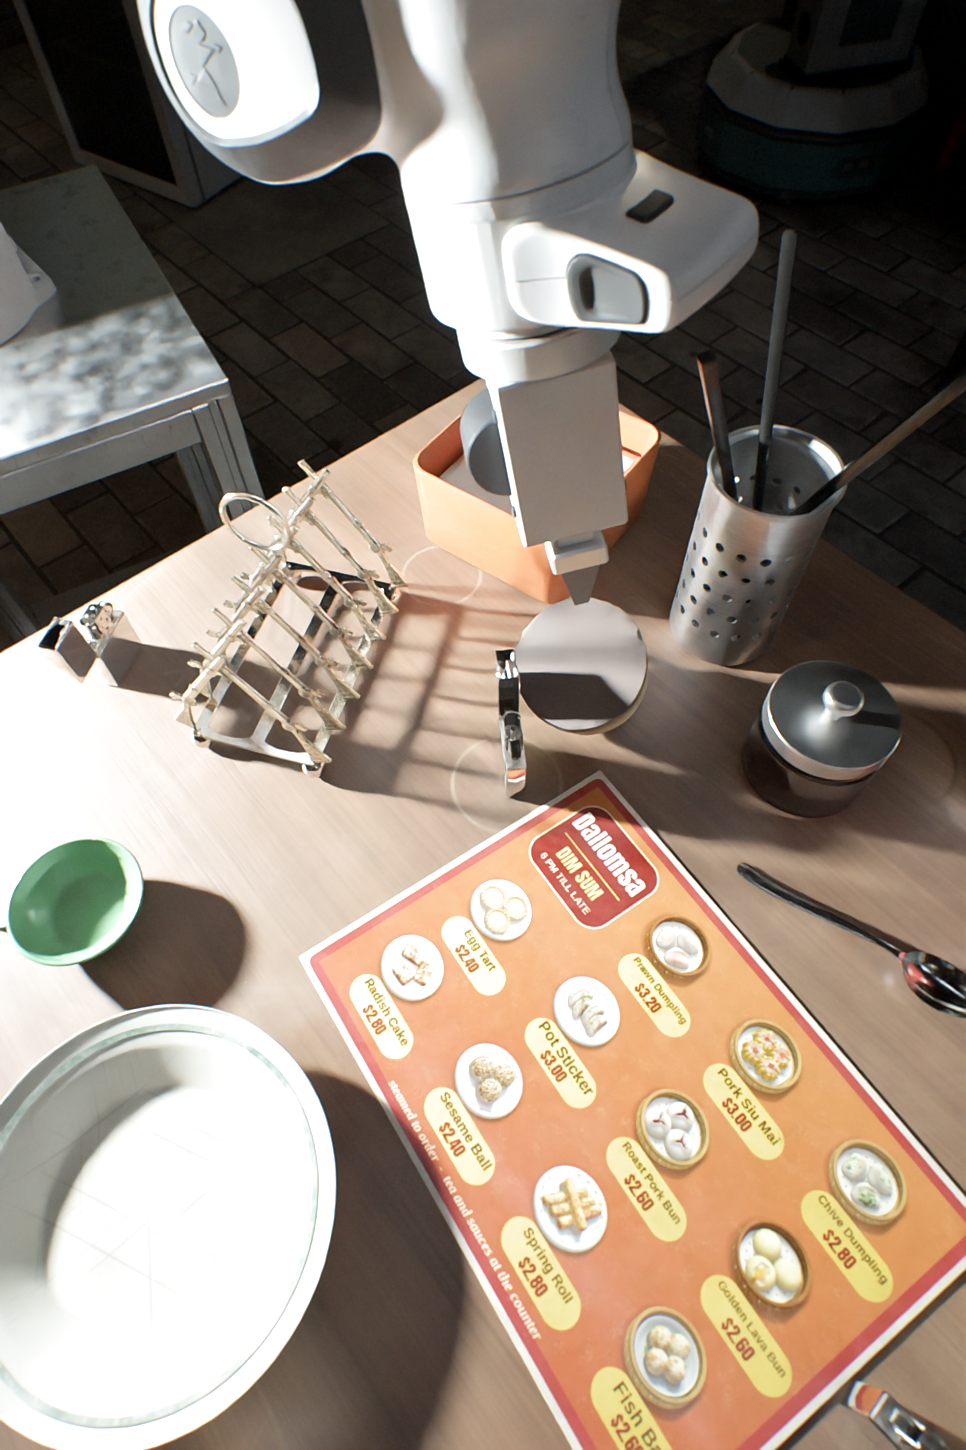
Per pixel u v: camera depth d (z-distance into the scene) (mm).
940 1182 399
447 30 261
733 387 1855
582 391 359
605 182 301
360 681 560
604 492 397
